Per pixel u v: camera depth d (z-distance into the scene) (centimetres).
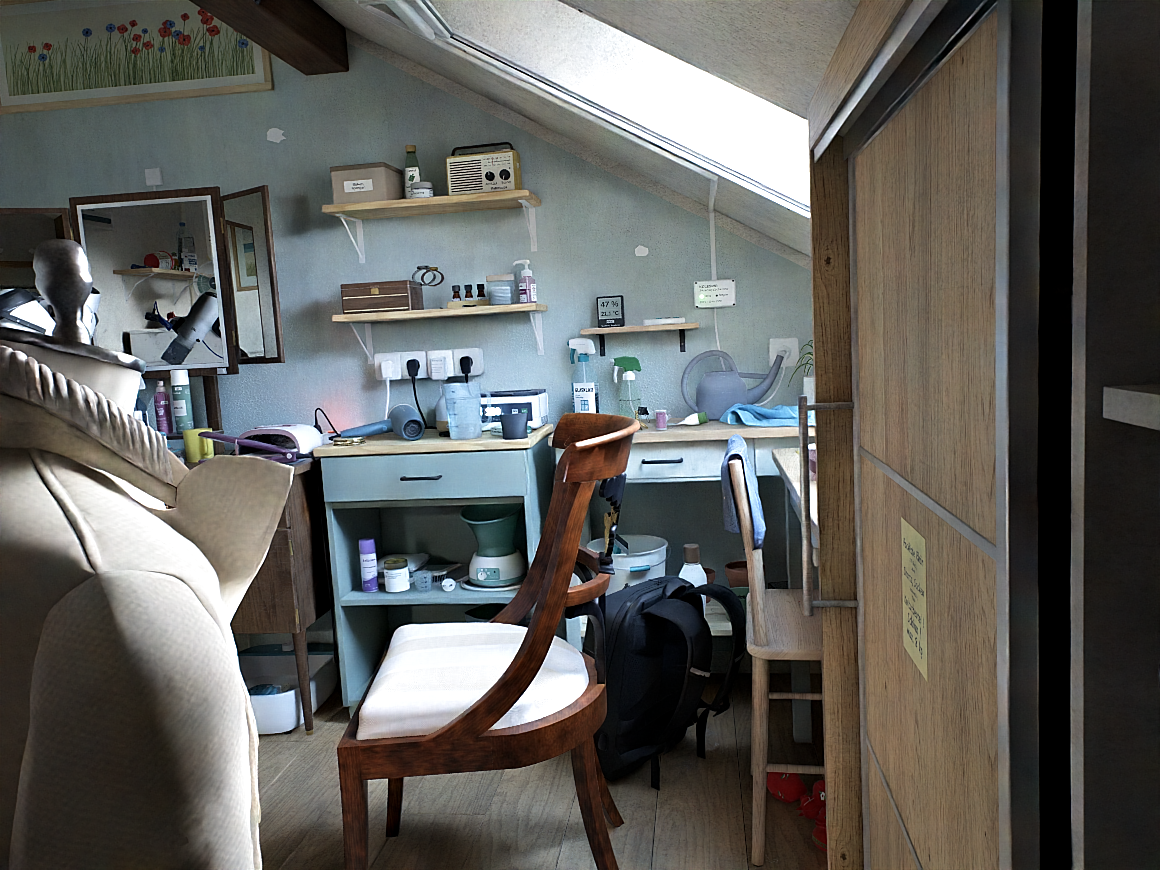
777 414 234.2
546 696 154.8
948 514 72.0
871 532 106.6
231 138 273.4
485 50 200.6
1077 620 55.6
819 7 84.1
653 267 261.1
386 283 254.2
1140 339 52.4
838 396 113.6
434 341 272.7
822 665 118.8
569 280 264.8
